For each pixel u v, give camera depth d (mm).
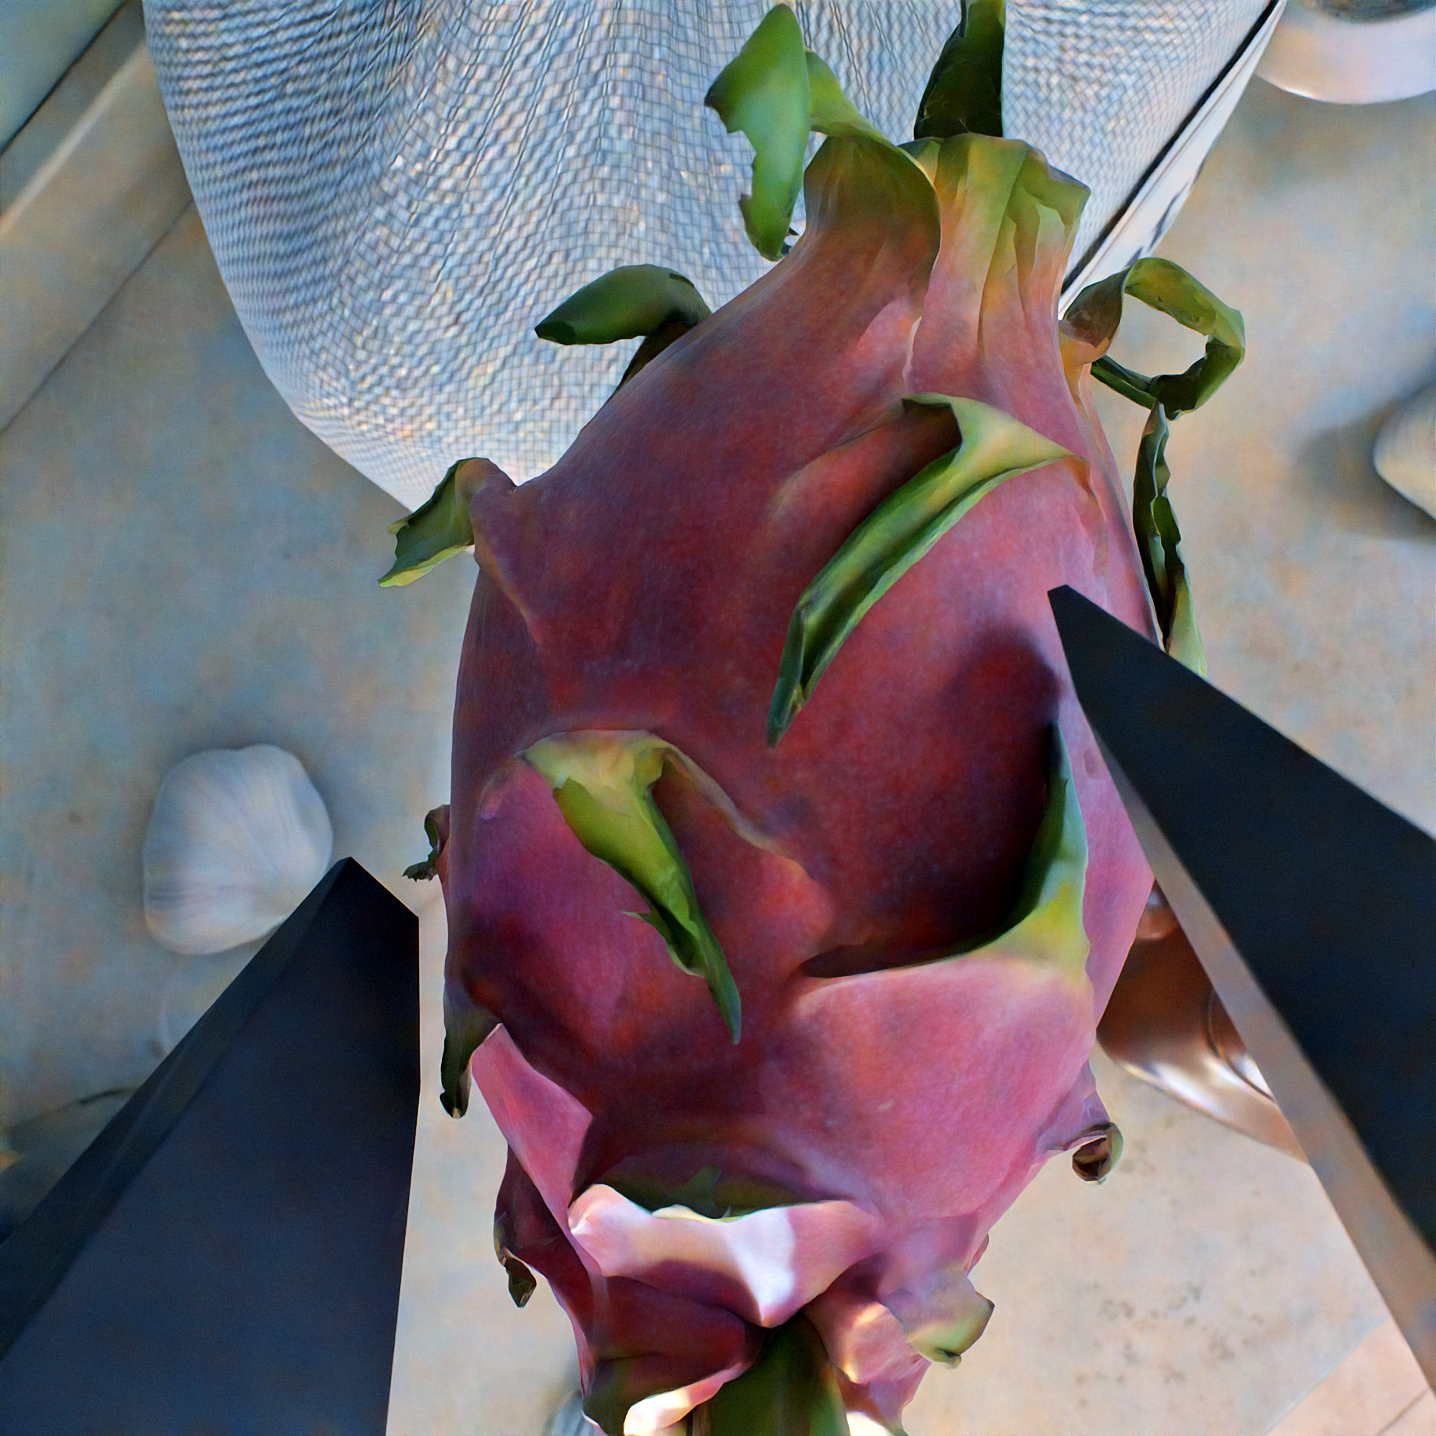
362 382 180
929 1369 398
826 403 93
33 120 332
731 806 84
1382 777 378
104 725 403
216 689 400
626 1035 91
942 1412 398
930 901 88
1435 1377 58
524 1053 95
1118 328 108
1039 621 90
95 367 396
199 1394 79
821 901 86
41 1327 72
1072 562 92
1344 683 377
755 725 87
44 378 394
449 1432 409
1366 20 335
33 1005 410
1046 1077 96
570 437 187
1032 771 89
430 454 194
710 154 162
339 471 393
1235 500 376
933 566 87
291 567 396
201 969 405
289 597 396
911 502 86
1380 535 374
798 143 85
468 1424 409
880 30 159
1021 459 89
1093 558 94
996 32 102
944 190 100
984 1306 102
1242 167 370
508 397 182
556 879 92
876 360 95
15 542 401
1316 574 376
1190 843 58
